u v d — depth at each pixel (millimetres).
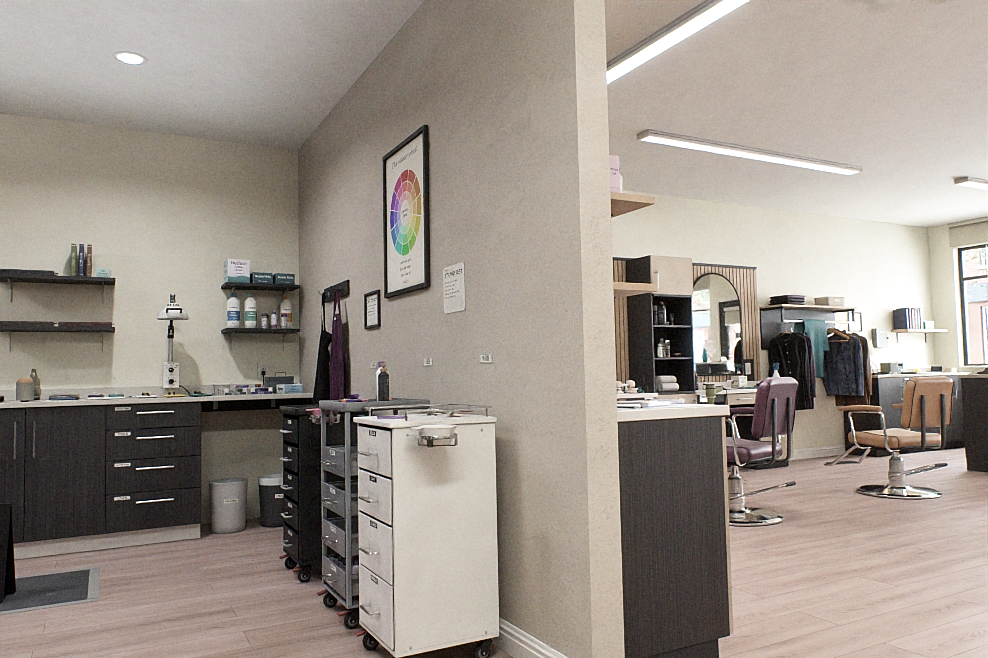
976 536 4258
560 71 2378
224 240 5310
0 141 4700
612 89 4532
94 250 4914
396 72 3720
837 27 3766
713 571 2497
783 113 5026
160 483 4508
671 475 2435
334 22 3599
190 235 5204
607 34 3789
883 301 8855
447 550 2488
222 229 5308
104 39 3726
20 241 4718
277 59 4003
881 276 8866
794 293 8123
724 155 5989
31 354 4710
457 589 2497
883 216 8588
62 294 4811
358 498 2727
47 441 4243
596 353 2272
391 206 3741
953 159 6250
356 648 2713
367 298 4092
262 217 5447
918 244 9256
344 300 4493
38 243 4765
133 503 4432
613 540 2260
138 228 5048
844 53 4081
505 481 2681
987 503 5248
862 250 8725
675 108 4886
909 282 9121
